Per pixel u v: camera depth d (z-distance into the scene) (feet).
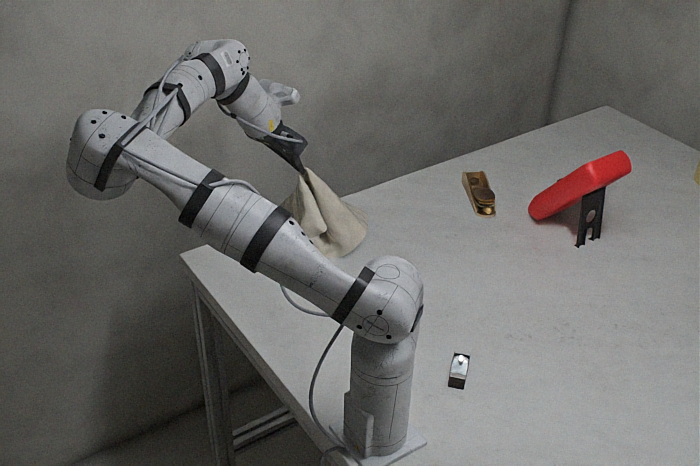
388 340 3.383
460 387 4.350
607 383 4.408
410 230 5.567
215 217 3.271
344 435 4.025
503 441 4.057
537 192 6.016
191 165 3.334
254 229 3.278
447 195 5.951
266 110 4.463
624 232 5.610
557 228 5.631
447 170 6.250
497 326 4.771
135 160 3.232
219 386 5.971
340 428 4.062
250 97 4.325
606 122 6.988
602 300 4.993
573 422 4.172
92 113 3.282
